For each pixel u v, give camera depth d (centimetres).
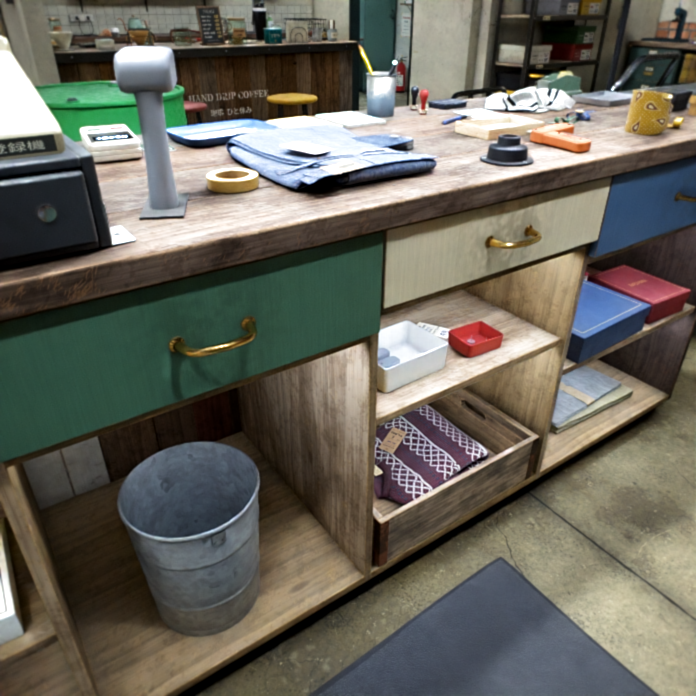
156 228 72.9
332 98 420.9
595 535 148.6
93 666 109.6
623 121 139.9
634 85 547.6
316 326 86.2
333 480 125.8
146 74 70.7
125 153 101.7
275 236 74.3
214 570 105.0
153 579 107.5
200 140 110.7
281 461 149.4
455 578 137.4
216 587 107.8
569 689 114.7
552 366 139.1
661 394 186.6
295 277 80.2
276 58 385.3
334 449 120.8
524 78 439.5
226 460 120.2
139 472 113.5
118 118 186.5
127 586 124.6
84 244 64.9
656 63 526.1
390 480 148.1
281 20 590.9
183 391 77.6
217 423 163.4
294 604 121.1
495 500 147.6
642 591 134.6
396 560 132.0
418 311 145.8
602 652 121.3
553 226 109.4
